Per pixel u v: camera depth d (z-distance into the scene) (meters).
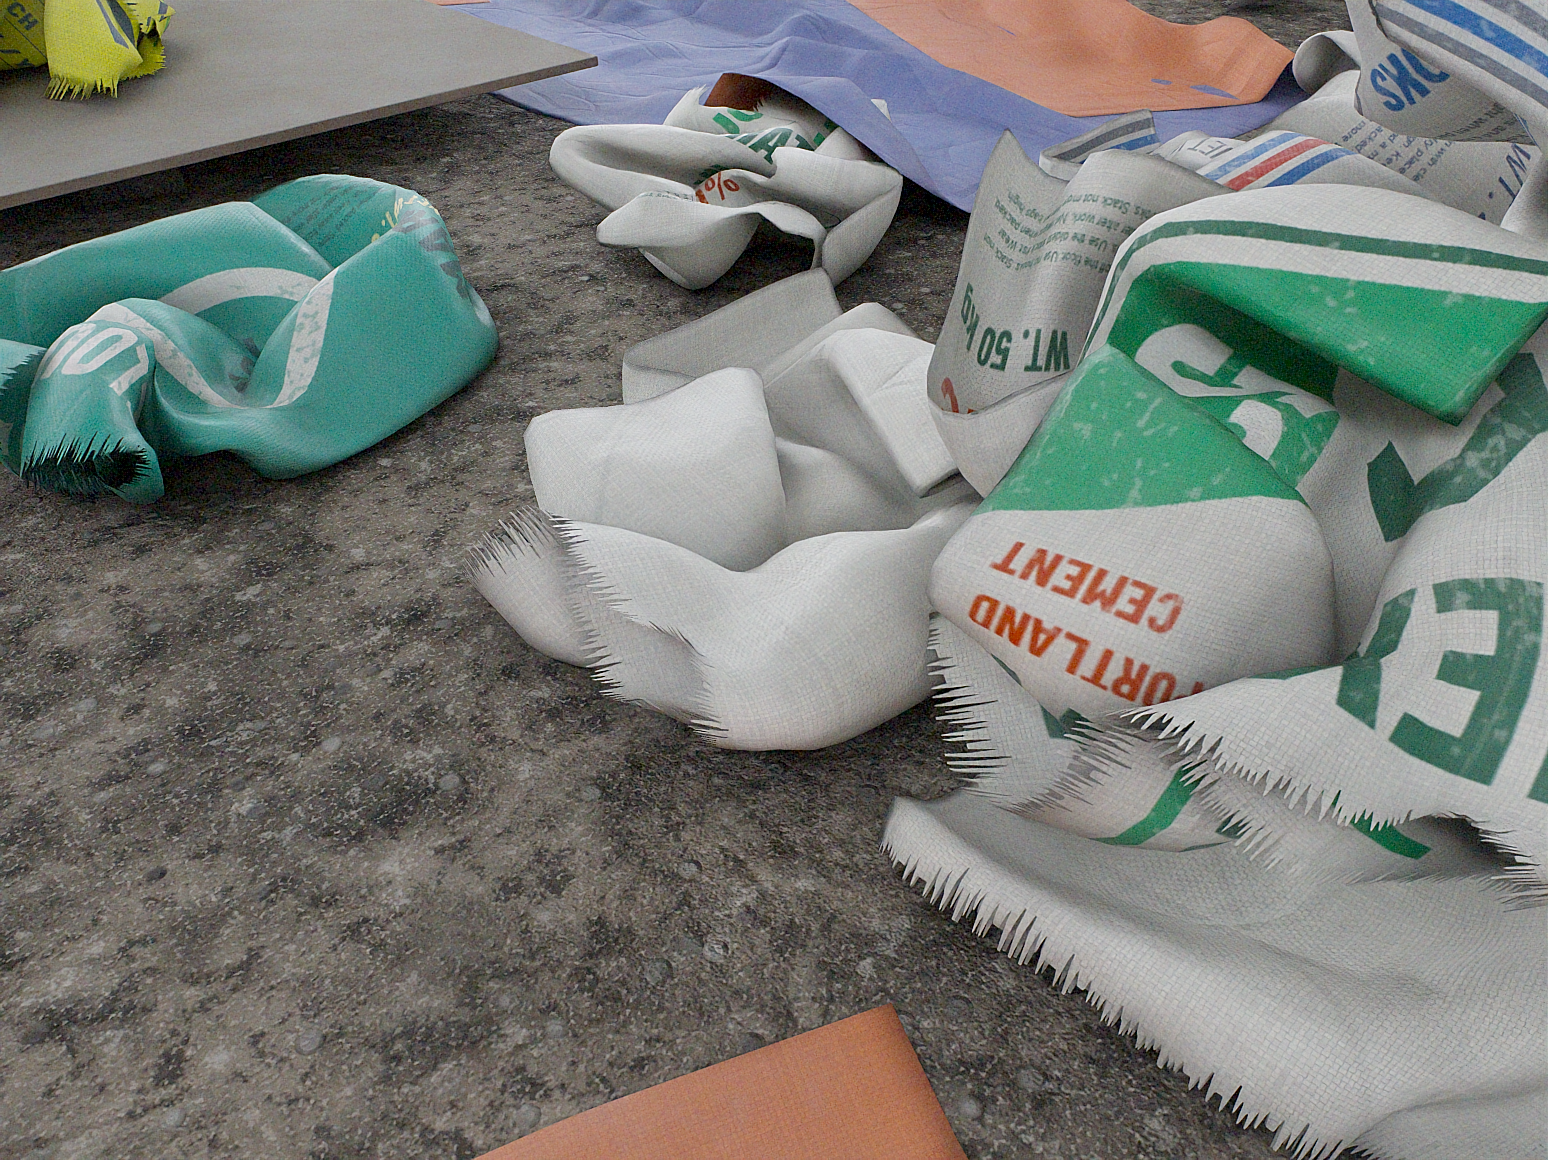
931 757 0.610
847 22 1.786
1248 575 0.487
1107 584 0.493
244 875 0.556
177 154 1.137
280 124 1.204
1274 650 0.501
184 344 0.830
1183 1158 0.448
